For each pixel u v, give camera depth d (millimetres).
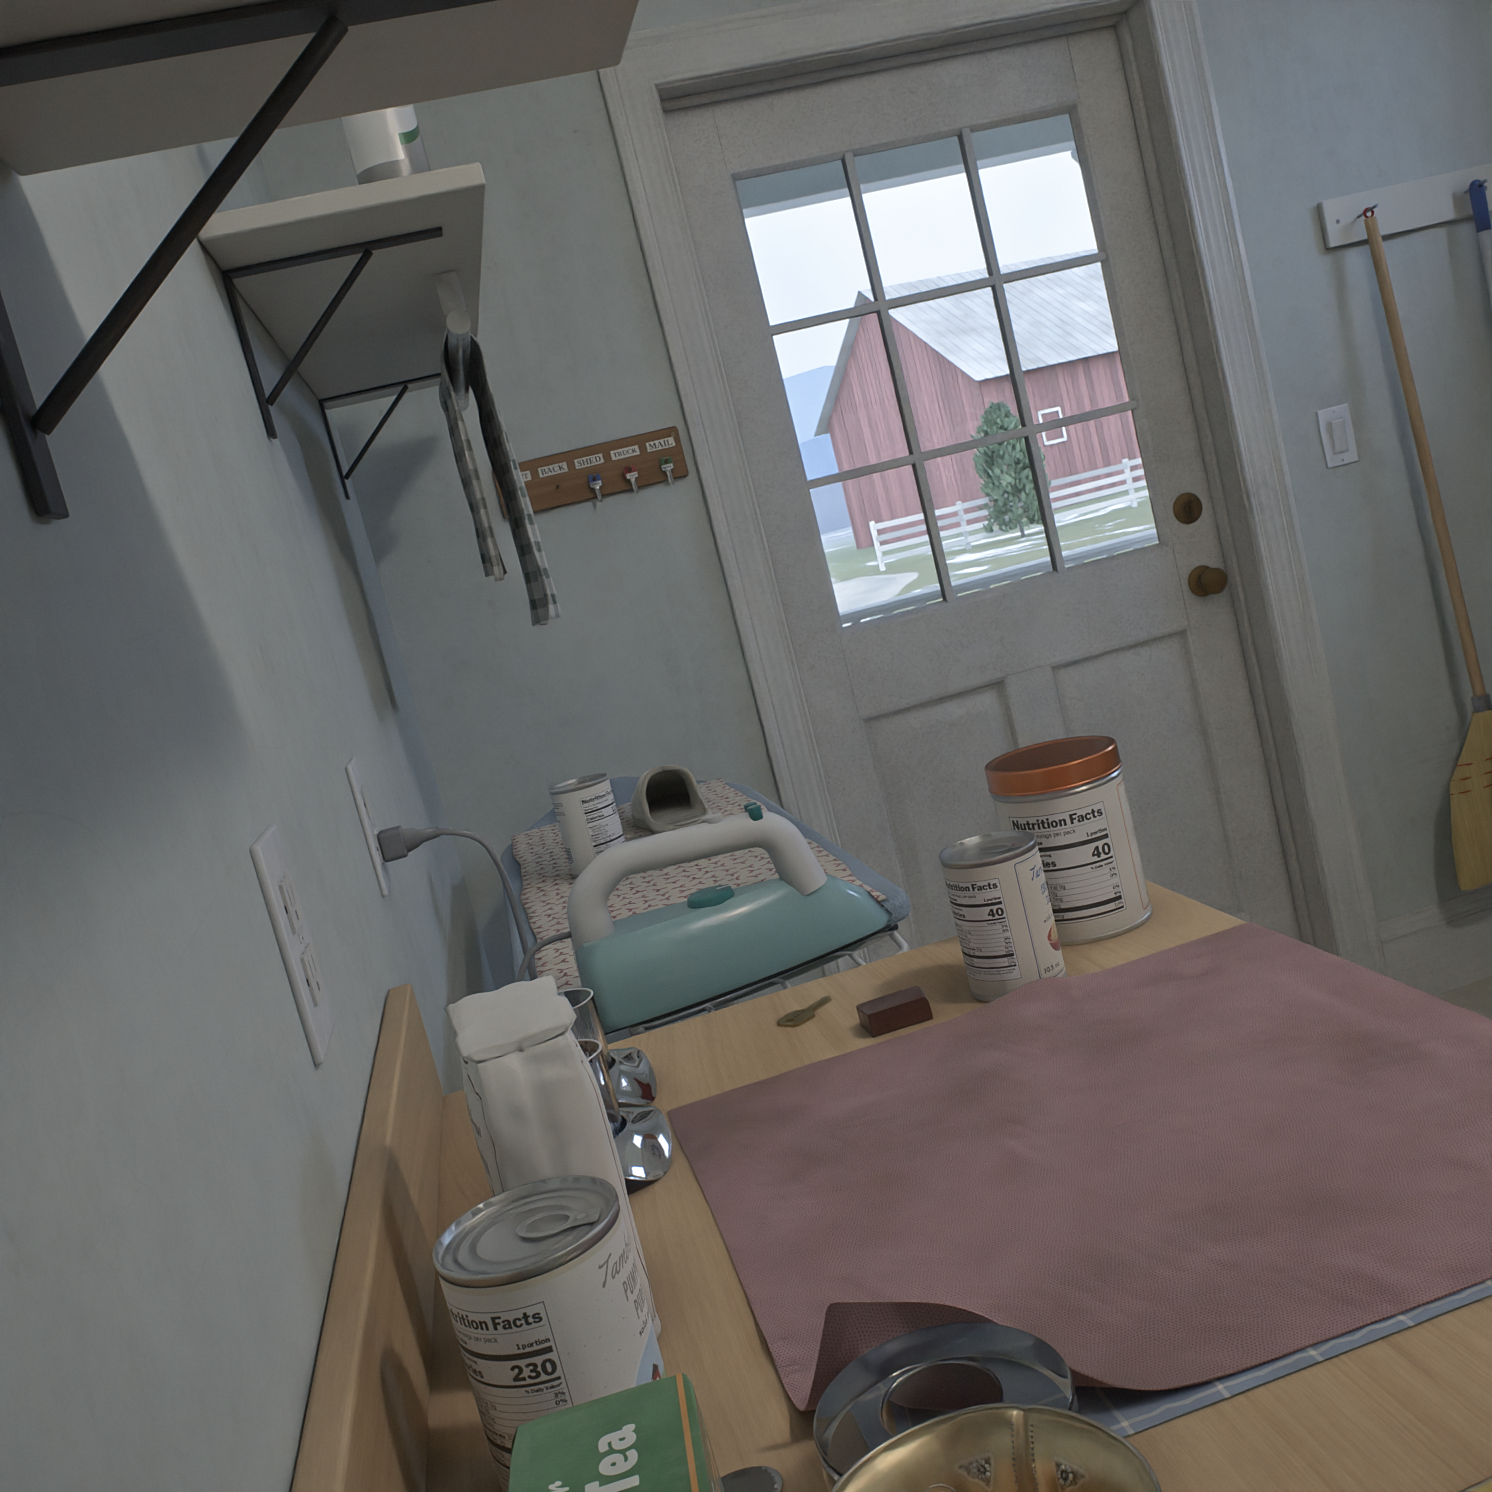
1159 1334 576
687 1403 479
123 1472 341
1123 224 2799
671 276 2513
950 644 2795
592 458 2508
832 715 2757
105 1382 345
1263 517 2786
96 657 516
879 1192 750
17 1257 316
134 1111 421
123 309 491
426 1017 1288
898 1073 899
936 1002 1008
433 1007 1375
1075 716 2872
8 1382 295
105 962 432
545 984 709
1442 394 2855
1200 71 2681
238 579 896
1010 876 961
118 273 771
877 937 1252
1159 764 2911
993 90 2725
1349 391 2813
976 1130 792
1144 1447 518
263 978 648
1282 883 2986
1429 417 2853
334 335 1678
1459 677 2914
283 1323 521
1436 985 2941
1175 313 2827
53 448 536
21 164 577
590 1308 543
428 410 2458
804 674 2739
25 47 471
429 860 1838
